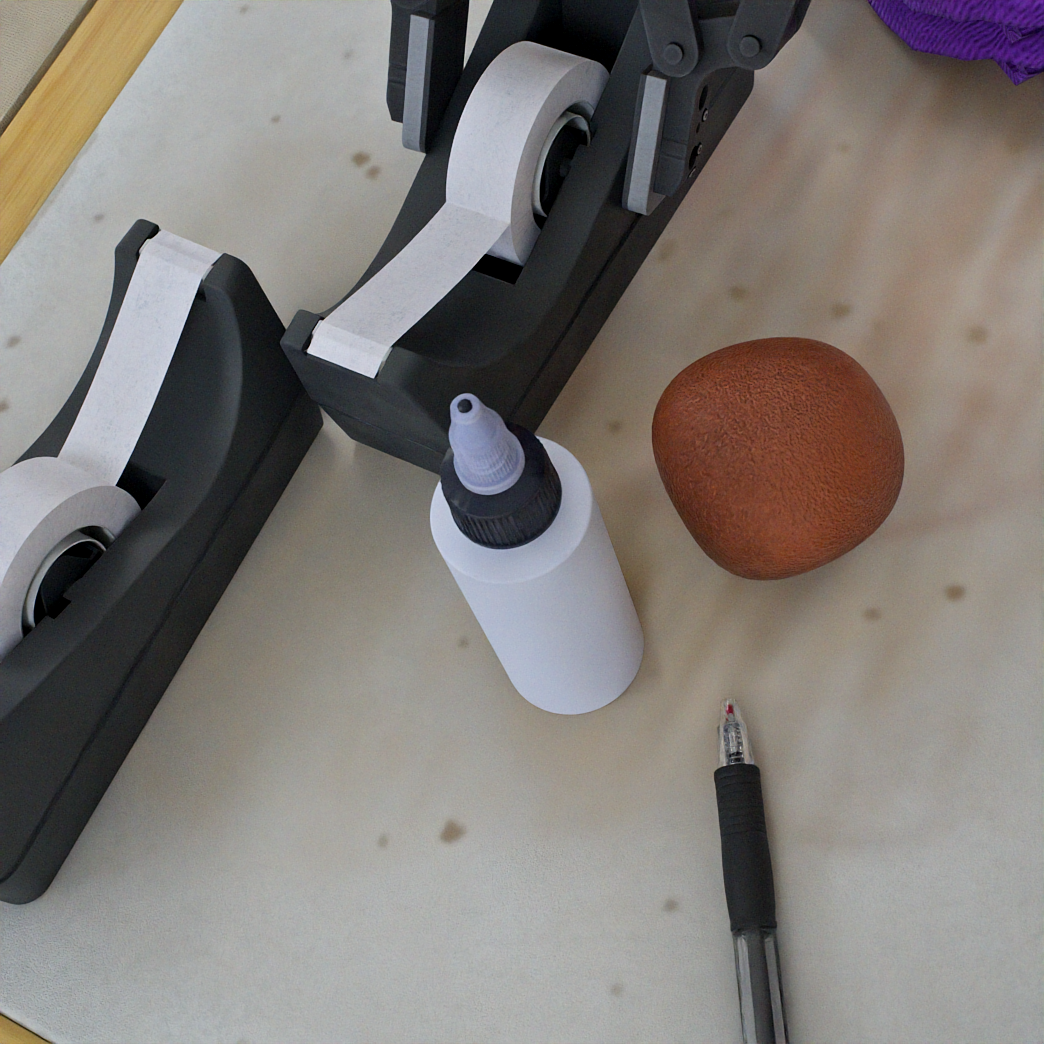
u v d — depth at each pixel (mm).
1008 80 512
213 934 452
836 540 431
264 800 465
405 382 431
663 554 472
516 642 419
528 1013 429
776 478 425
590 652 429
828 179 510
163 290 459
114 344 464
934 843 427
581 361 501
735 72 504
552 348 477
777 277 500
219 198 550
